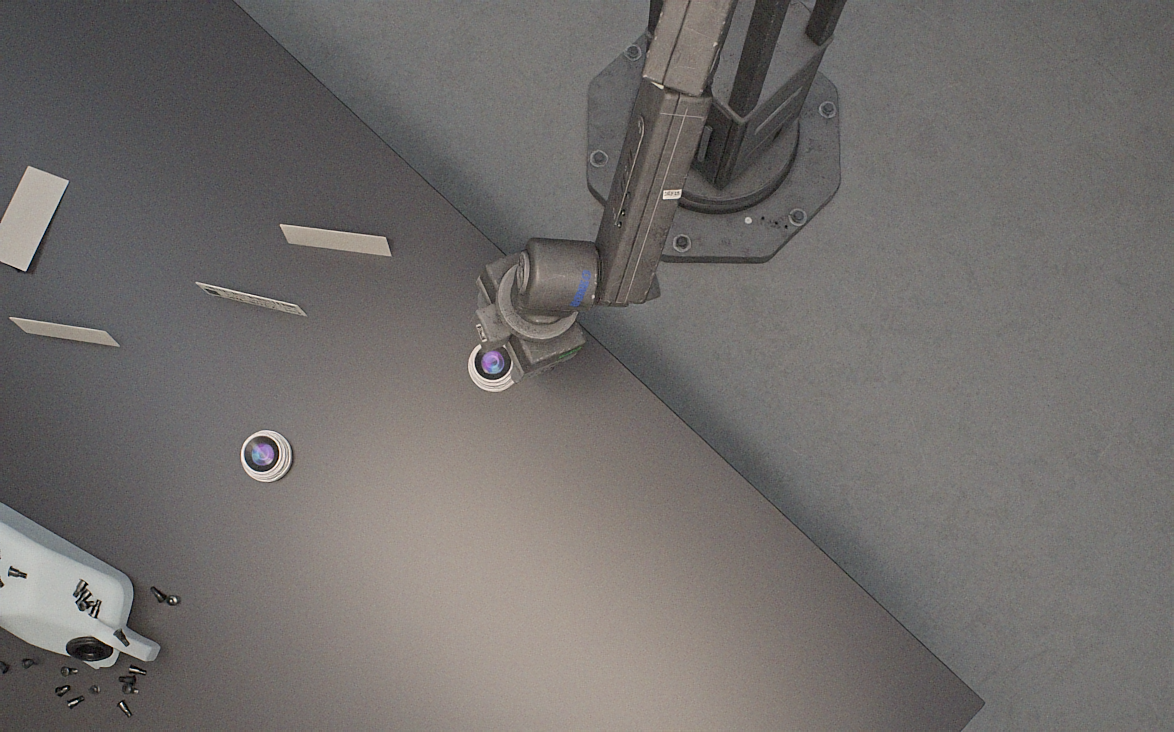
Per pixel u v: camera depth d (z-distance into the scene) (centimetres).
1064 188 228.4
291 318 151.4
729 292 225.0
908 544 219.0
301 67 155.9
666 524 148.3
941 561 218.6
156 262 152.2
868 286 225.4
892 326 224.4
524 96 229.9
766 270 225.7
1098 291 225.7
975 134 229.6
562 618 146.6
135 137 154.5
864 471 220.7
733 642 146.4
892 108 230.2
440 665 145.7
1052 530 219.4
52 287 151.7
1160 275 226.2
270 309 151.5
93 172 153.8
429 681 145.4
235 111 155.0
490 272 128.7
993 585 218.0
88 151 154.2
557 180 227.7
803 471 220.7
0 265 152.0
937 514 219.7
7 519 137.3
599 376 150.7
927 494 220.2
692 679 145.7
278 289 151.8
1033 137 229.7
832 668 146.0
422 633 146.2
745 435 221.5
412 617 146.5
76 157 154.1
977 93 230.8
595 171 223.2
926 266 226.0
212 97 155.3
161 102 155.2
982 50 232.0
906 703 145.4
